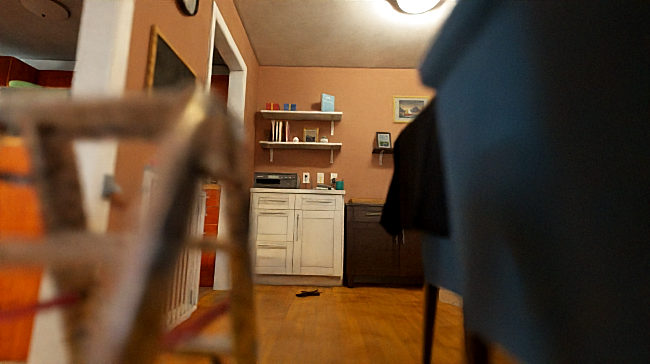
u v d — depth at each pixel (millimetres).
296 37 3246
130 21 1325
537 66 237
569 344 401
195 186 474
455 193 715
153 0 1527
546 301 433
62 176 705
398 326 1909
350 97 3768
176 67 1739
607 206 176
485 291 603
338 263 3067
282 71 3829
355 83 3793
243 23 3050
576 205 204
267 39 3295
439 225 932
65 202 713
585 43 183
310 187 3613
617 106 164
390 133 3630
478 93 580
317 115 3565
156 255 382
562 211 221
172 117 465
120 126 652
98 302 807
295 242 3103
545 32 222
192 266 1888
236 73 3117
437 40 679
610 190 173
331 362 1374
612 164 170
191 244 701
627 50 157
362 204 3127
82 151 1182
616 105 165
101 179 1183
